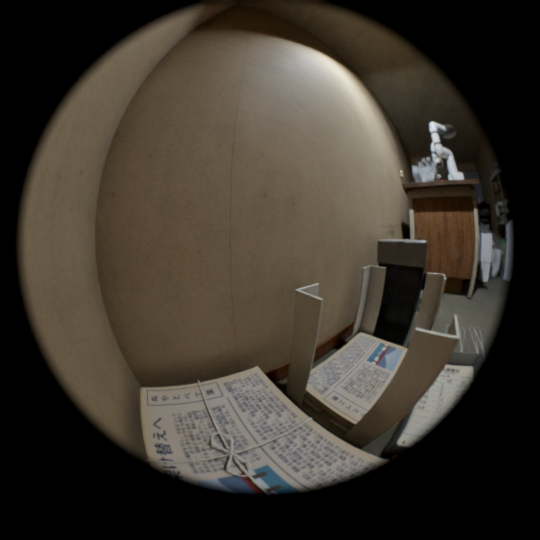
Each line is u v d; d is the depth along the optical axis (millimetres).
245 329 246
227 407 126
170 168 177
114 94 61
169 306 184
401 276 339
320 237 331
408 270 319
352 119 462
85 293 87
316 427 87
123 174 140
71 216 67
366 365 237
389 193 661
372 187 506
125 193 146
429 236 618
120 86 61
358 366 242
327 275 351
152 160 161
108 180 127
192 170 194
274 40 245
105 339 102
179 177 185
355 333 383
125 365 124
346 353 301
